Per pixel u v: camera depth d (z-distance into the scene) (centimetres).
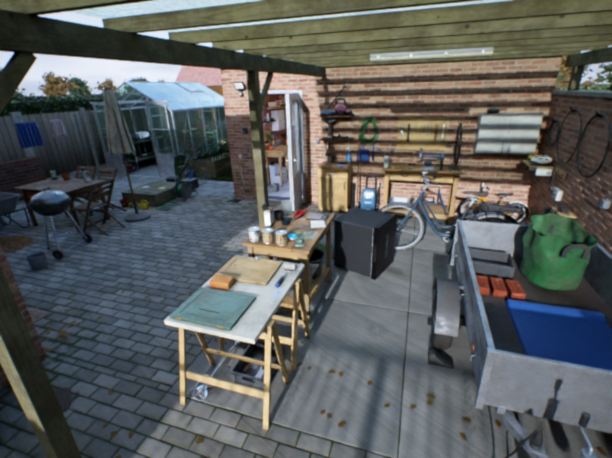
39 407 162.8
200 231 557.3
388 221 396.7
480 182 565.2
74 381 272.3
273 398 252.2
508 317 252.4
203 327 212.3
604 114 338.7
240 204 683.4
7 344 147.0
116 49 186.5
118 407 248.9
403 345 300.1
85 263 462.4
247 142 671.9
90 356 298.0
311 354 292.9
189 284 405.0
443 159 524.7
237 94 641.3
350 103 583.1
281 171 786.2
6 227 598.5
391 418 234.5
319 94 594.4
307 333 307.3
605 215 327.4
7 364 151.9
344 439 221.4
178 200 713.9
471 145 548.8
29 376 157.1
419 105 551.1
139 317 347.9
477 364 203.0
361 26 208.5
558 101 468.8
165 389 262.7
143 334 323.4
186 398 254.3
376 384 261.6
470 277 247.7
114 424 236.5
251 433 227.5
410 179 549.4
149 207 680.7
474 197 406.4
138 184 856.0
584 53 418.7
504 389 181.5
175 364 286.4
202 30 240.4
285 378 259.8
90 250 500.5
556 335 232.3
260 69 350.2
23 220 629.4
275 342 234.2
